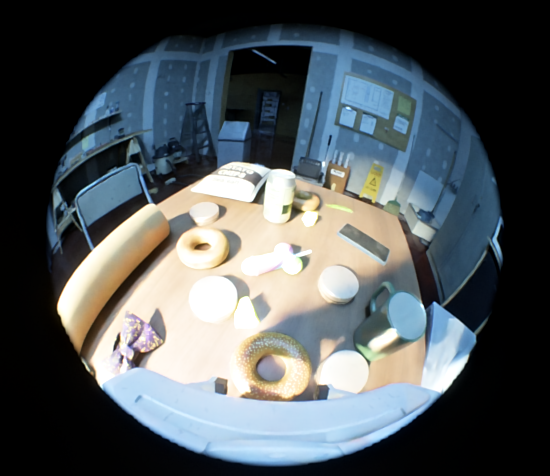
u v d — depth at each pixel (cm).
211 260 28.7
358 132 210.3
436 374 15.1
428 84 89.7
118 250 20.7
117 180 59.1
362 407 5.5
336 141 233.4
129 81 99.1
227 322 23.4
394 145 194.2
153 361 15.6
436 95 94.7
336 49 129.4
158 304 22.9
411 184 214.7
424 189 206.0
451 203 163.2
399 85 128.4
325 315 26.2
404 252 42.1
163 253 31.1
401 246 44.1
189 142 316.1
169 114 228.2
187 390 6.8
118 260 20.4
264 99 894.8
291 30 119.6
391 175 224.5
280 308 26.6
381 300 29.1
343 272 31.0
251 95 626.1
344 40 108.3
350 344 22.2
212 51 175.5
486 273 45.2
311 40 129.2
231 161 203.7
